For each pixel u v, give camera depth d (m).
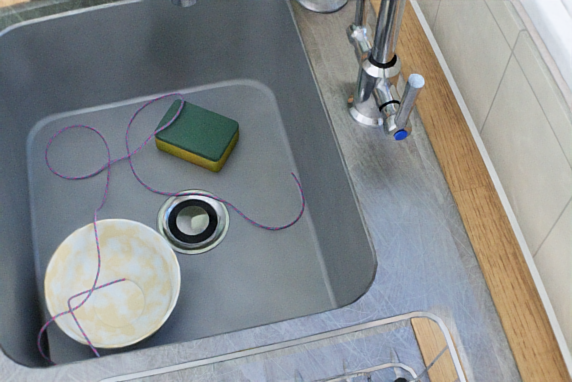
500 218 0.769
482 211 0.773
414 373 0.658
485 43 0.753
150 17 0.926
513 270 0.740
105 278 0.887
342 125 0.815
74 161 0.979
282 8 0.928
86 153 0.986
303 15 0.895
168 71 1.010
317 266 0.921
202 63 1.016
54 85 0.971
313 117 0.875
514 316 0.714
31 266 0.881
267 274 0.912
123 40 0.944
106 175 0.970
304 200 0.963
